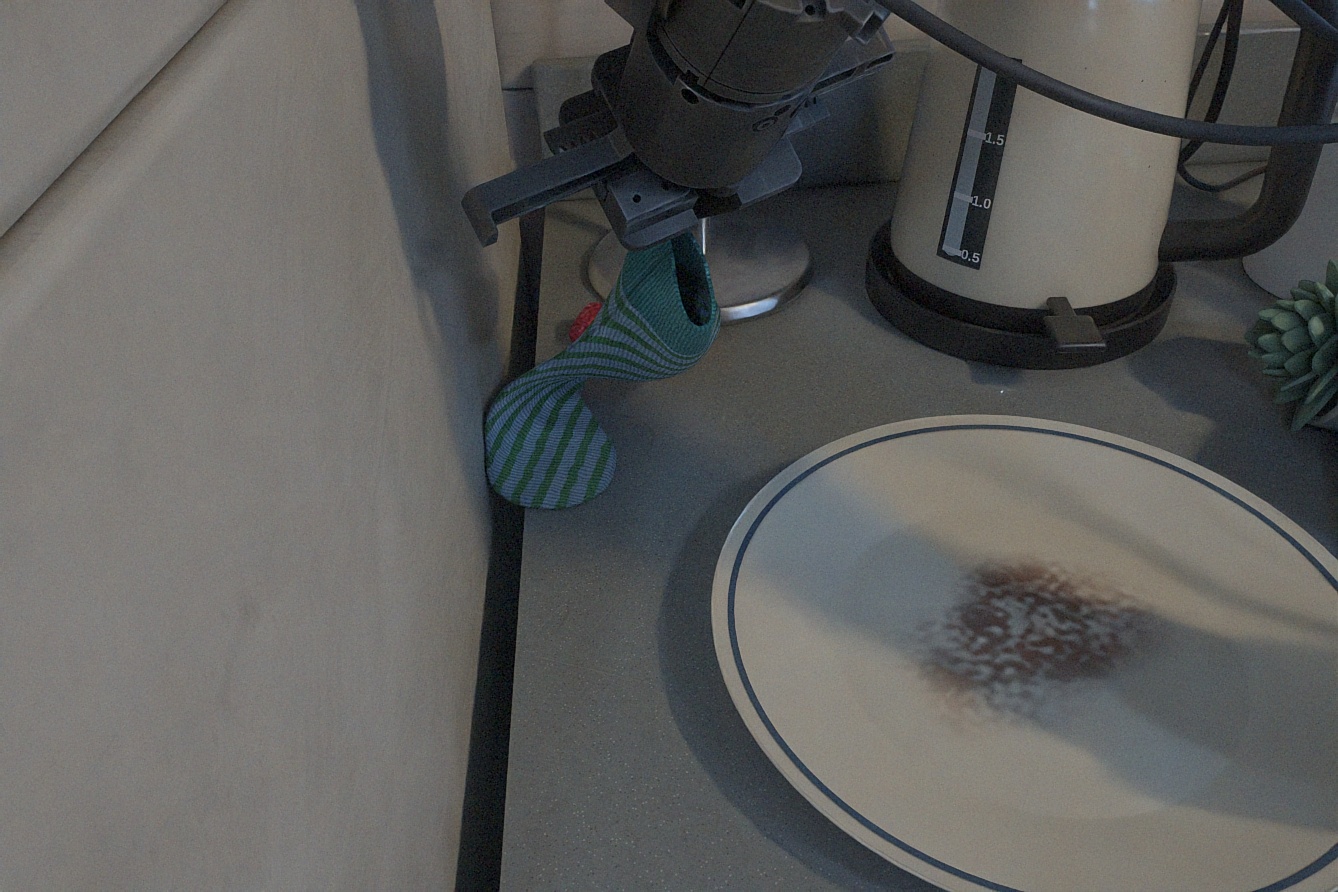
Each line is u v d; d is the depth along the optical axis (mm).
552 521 498
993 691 404
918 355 599
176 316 176
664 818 373
